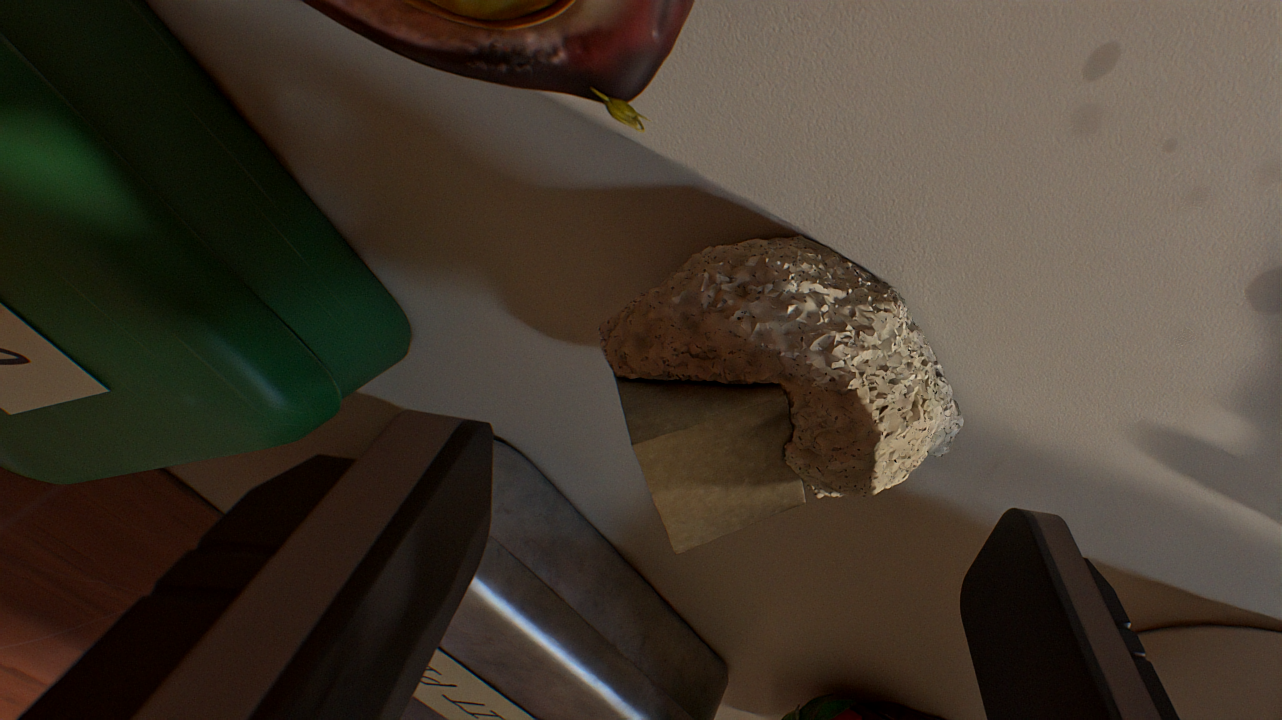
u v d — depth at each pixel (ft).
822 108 0.301
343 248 0.373
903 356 0.319
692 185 0.332
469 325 0.410
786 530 0.495
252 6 0.306
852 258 0.346
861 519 0.476
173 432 0.346
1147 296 0.338
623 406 0.277
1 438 0.370
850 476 0.299
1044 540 0.257
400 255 0.383
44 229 0.271
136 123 0.295
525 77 0.204
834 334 0.291
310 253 0.355
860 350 0.296
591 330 0.400
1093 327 0.353
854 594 0.535
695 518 0.293
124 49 0.295
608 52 0.202
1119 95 0.281
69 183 0.269
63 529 0.489
